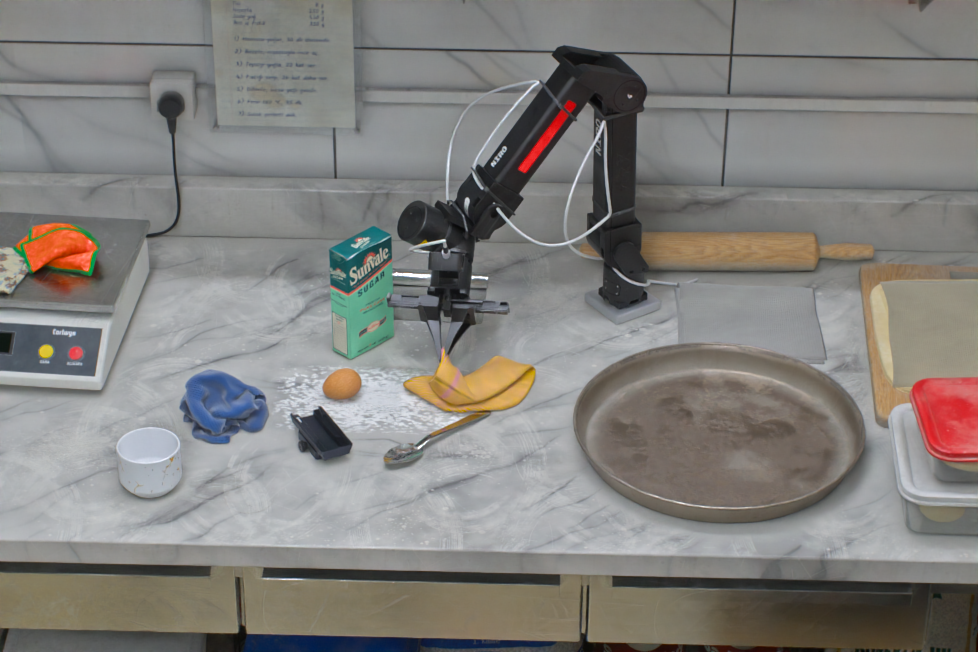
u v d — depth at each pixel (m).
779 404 3.555
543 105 3.513
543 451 3.458
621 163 3.599
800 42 3.762
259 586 3.354
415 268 3.859
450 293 3.526
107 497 3.365
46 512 3.336
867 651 4.045
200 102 3.849
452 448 3.463
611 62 3.542
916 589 3.323
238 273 3.844
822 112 3.826
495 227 3.552
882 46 3.762
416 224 3.520
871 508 3.354
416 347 3.674
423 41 3.781
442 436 3.487
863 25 3.744
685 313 3.744
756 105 3.809
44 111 3.866
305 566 3.297
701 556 3.269
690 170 3.890
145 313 3.748
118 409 3.537
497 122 3.853
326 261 3.875
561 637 3.387
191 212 3.909
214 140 3.885
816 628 3.365
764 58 3.779
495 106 3.838
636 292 3.733
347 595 3.358
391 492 3.377
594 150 3.621
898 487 3.285
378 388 3.584
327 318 3.739
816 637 3.373
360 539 3.291
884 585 3.303
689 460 3.441
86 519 3.324
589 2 3.736
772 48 3.769
